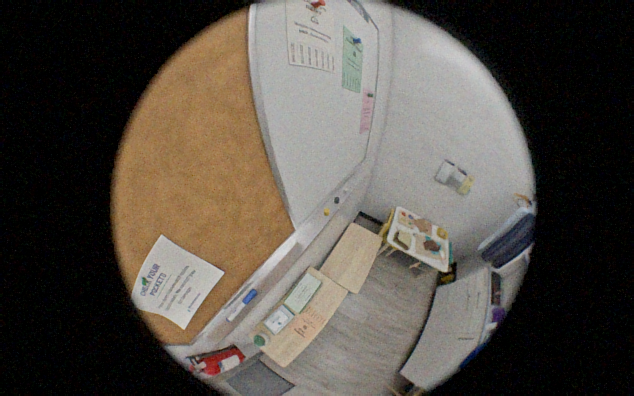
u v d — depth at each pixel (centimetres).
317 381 33.4
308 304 55.1
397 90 54.7
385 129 84.4
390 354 49.9
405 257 129.7
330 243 96.0
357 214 169.5
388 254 128.7
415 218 110.9
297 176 25.1
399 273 116.7
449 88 26.0
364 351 59.5
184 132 5.4
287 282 52.8
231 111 8.7
